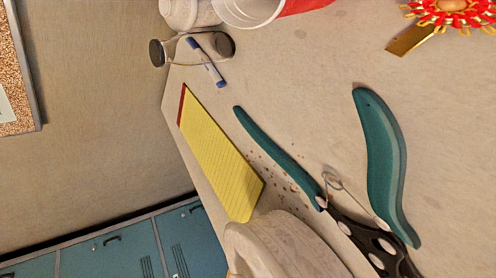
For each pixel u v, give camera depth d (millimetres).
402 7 129
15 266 791
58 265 802
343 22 161
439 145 114
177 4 298
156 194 968
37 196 669
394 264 126
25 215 713
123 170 745
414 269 120
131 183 823
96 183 737
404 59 128
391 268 127
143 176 821
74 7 371
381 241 132
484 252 99
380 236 133
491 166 98
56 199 715
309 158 188
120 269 802
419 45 122
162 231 921
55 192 688
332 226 169
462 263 105
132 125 613
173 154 795
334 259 161
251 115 257
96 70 462
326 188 170
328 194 172
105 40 428
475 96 103
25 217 721
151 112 607
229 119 298
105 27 412
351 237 149
